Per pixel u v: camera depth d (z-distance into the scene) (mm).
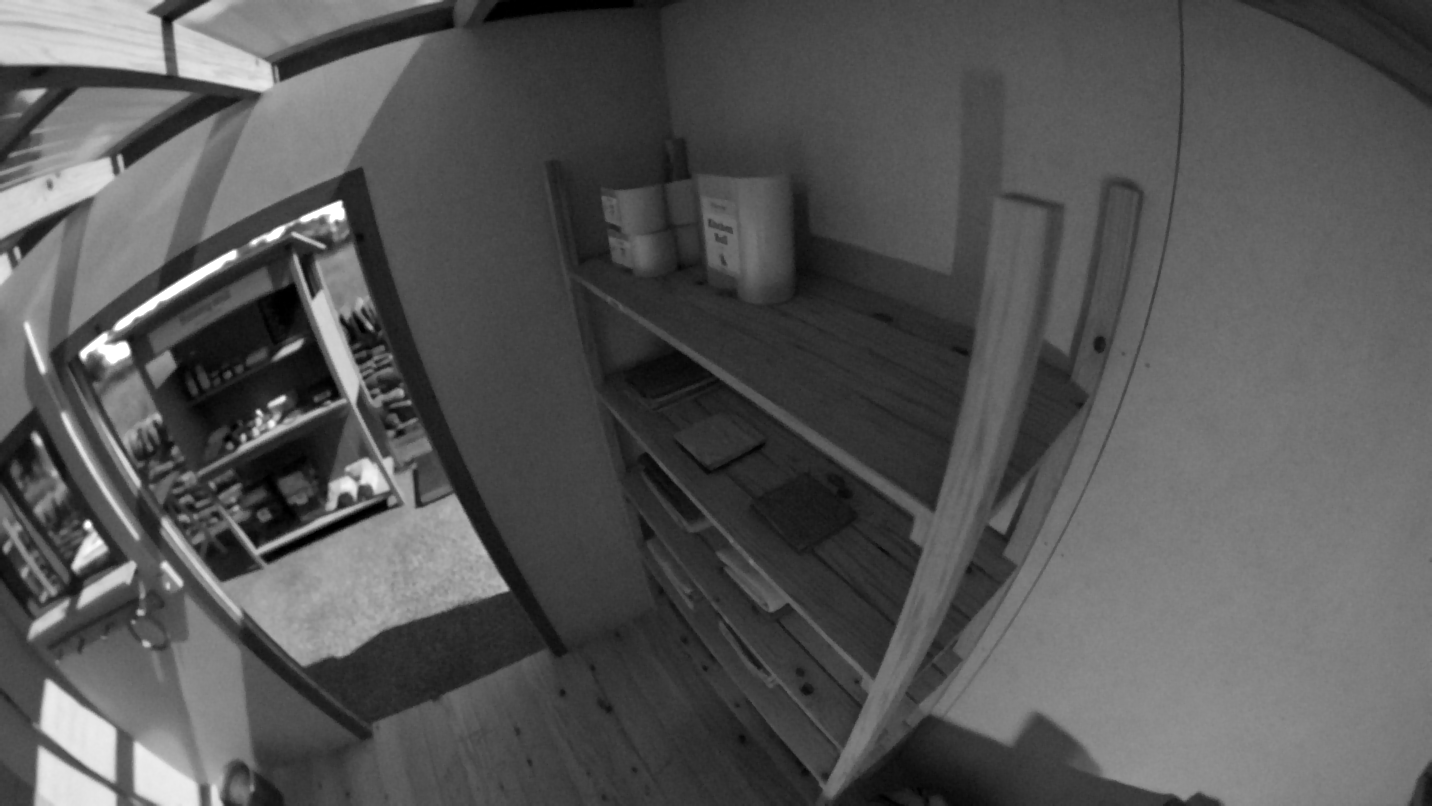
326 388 2308
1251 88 203
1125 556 562
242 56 466
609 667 1860
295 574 2266
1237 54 196
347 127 777
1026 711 828
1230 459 378
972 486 357
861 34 637
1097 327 490
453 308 1129
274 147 686
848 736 830
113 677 606
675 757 1512
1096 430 570
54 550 445
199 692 909
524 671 1841
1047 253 246
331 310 2446
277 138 681
